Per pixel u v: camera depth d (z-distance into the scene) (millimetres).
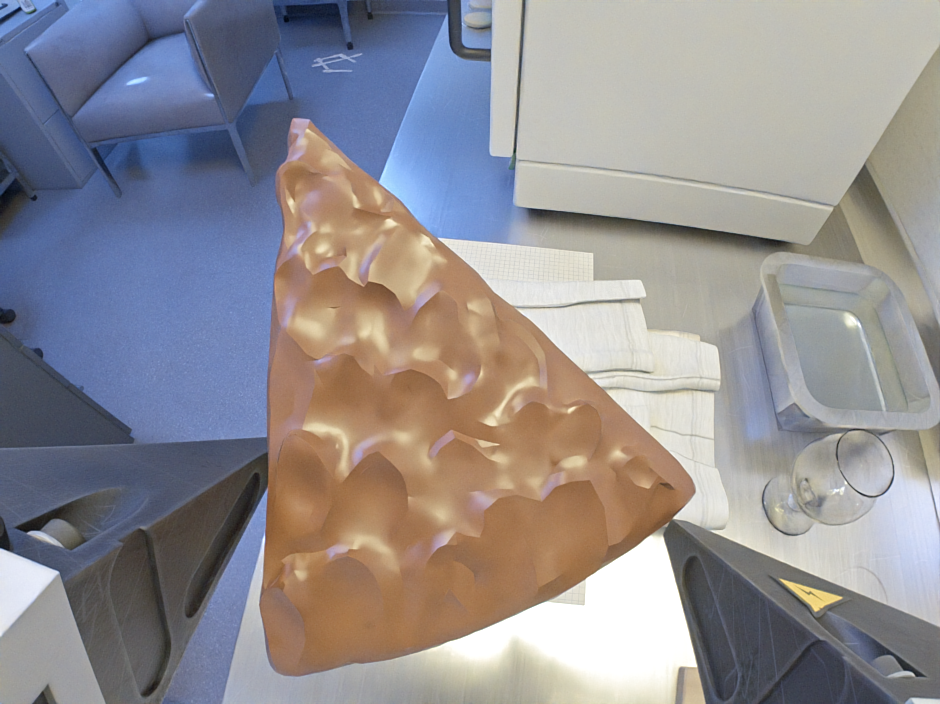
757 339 460
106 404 1410
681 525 101
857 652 57
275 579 79
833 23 307
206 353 1507
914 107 432
